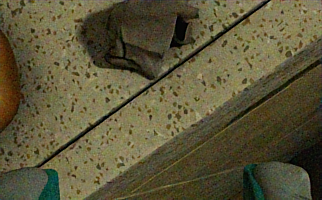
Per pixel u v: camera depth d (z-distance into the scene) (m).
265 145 0.726
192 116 0.308
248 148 0.677
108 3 0.322
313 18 0.289
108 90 0.322
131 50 0.304
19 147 0.339
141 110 0.316
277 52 0.294
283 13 0.294
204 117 0.308
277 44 0.294
